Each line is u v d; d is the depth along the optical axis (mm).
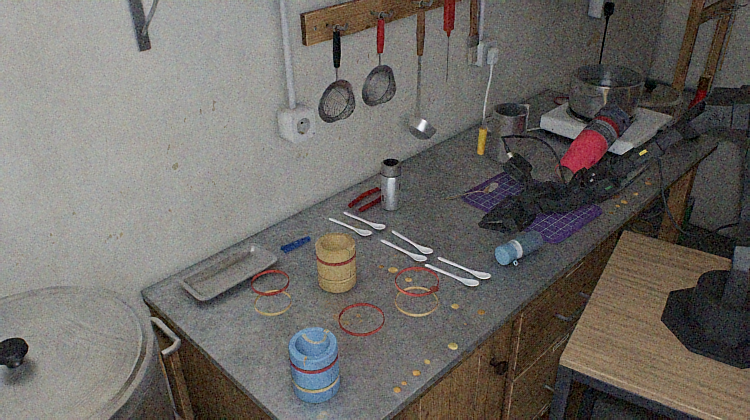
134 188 1240
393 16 1551
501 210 1278
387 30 1584
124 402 821
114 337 916
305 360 1022
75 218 1176
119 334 923
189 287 1311
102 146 1162
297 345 1066
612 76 1963
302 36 1392
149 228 1298
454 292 1317
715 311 1105
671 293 1240
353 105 1511
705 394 1036
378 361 1153
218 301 1302
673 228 2082
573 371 1110
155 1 1044
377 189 1667
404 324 1236
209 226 1408
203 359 1290
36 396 820
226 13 1244
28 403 810
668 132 1052
